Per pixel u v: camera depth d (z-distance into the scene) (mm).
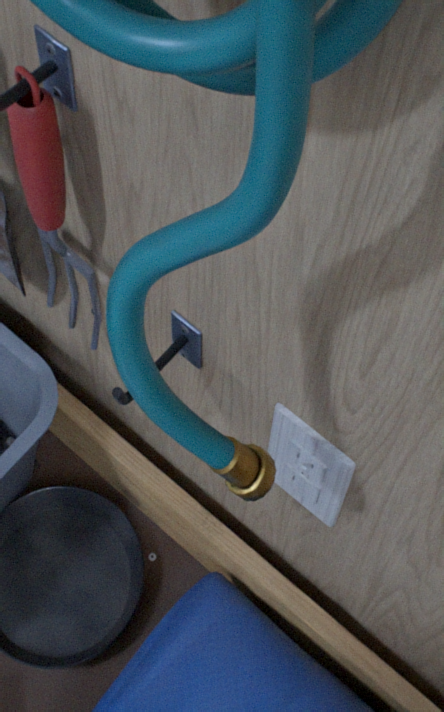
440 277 483
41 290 887
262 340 657
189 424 575
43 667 899
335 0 409
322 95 454
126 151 613
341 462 686
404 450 623
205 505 975
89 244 747
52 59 594
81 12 387
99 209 695
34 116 593
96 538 979
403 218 472
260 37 320
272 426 727
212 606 866
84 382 979
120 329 502
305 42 319
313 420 684
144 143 592
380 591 809
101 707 826
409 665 879
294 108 342
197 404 812
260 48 324
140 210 653
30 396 932
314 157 488
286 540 882
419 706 836
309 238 539
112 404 964
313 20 316
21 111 592
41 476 1010
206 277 652
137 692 827
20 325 999
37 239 812
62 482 1008
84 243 752
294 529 850
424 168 439
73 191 704
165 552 978
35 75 587
